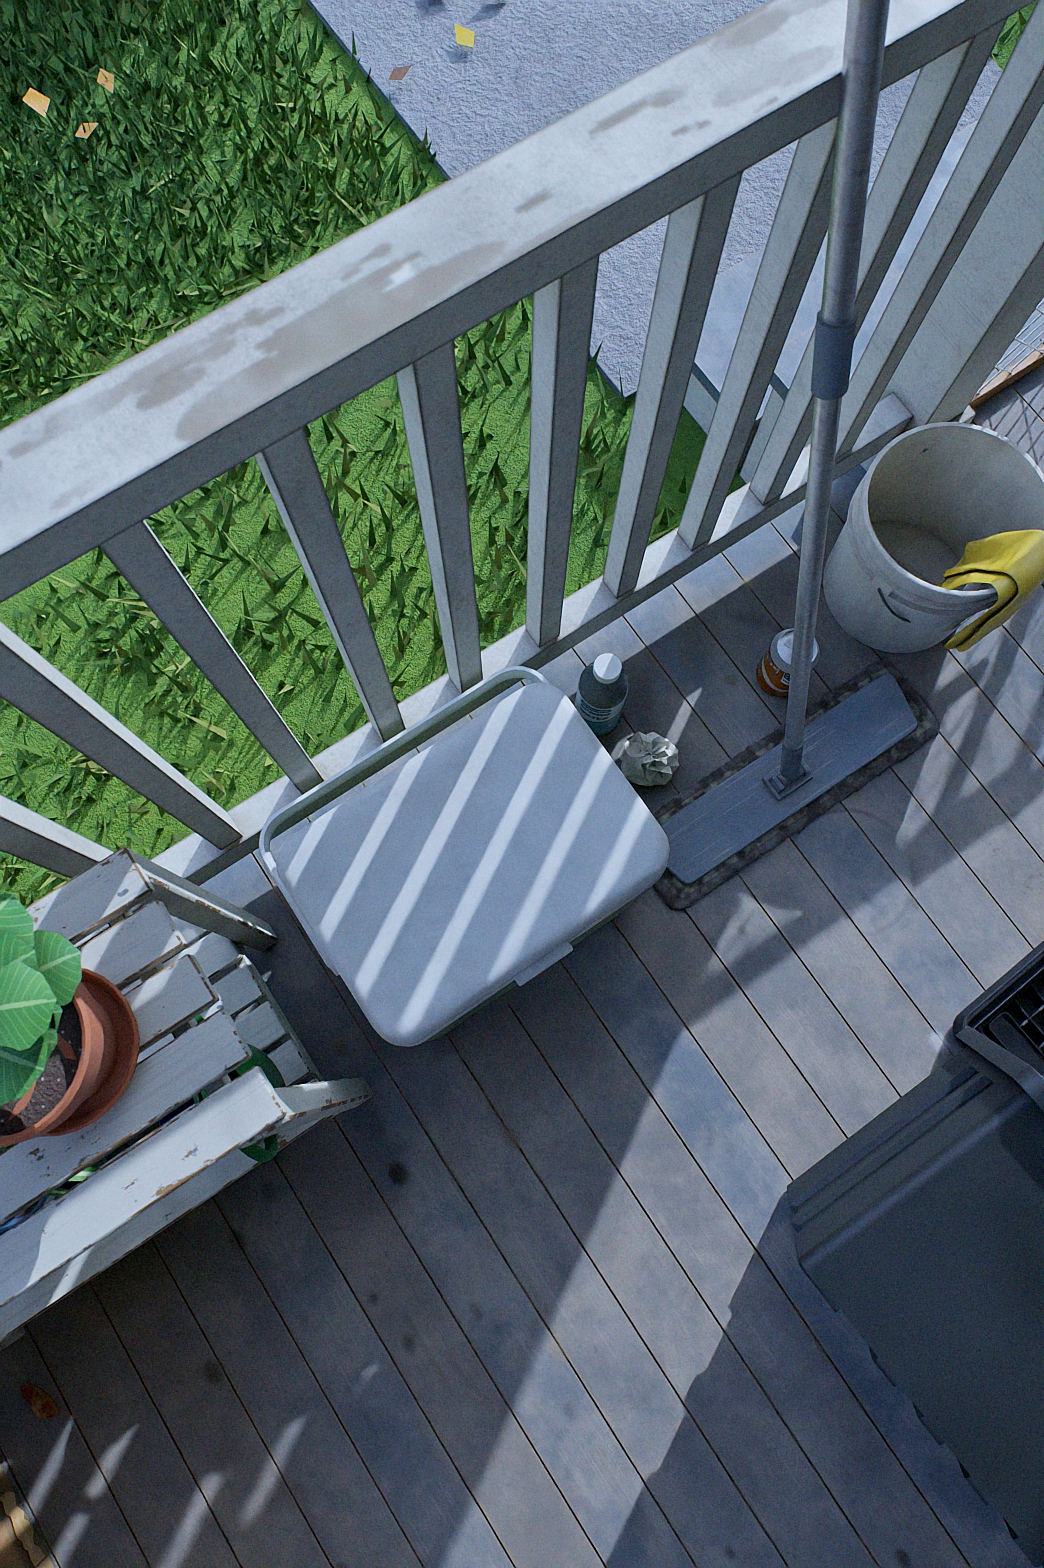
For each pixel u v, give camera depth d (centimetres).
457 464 85.7
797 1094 139.5
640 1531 127.4
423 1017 108.7
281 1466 129.2
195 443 61.8
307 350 63.2
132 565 71.6
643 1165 137.4
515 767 115.1
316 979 143.2
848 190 72.9
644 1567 126.5
